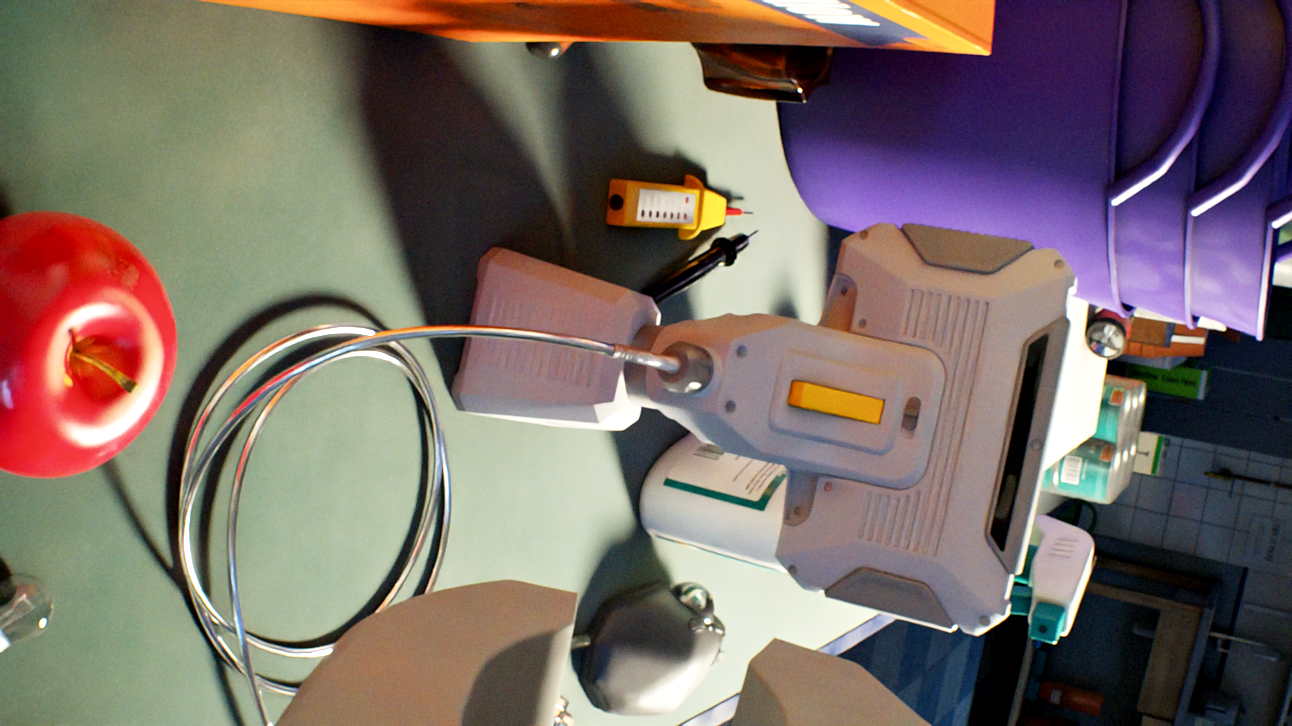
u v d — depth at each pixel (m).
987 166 0.661
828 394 0.450
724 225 0.719
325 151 0.437
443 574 0.544
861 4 0.292
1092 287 0.685
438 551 0.536
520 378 0.510
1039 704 4.737
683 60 0.645
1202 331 1.807
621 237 0.623
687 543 0.674
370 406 0.484
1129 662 4.514
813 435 0.456
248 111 0.401
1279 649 4.062
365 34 0.442
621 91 0.599
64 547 0.364
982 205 0.681
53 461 0.293
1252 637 4.215
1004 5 0.630
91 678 0.380
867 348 0.459
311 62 0.422
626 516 0.679
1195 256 0.614
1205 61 0.542
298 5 0.383
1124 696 4.522
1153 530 4.461
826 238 0.857
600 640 0.657
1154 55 0.575
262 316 0.425
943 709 3.990
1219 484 4.304
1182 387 2.292
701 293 0.709
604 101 0.588
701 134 0.676
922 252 0.459
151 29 0.359
